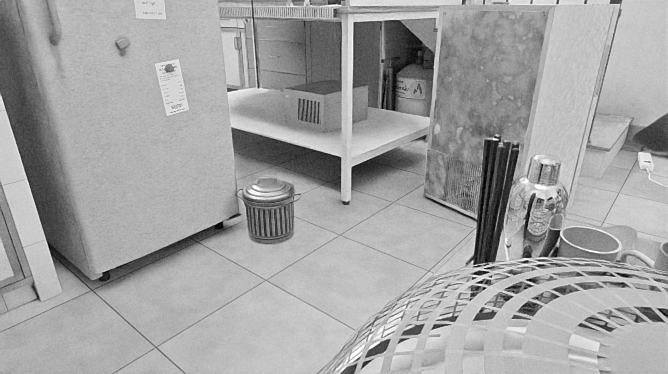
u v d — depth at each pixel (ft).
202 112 4.831
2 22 3.823
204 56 4.683
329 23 10.058
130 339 3.920
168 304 4.376
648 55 8.712
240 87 14.182
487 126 5.463
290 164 8.187
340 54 10.126
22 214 4.076
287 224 5.456
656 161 8.277
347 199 6.476
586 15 4.860
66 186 4.117
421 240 5.543
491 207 1.733
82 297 4.485
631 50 8.864
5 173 3.888
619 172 7.745
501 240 2.561
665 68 8.603
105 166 4.157
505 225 2.176
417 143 9.392
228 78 14.474
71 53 3.694
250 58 12.174
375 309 4.294
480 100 5.458
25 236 4.143
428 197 6.772
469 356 1.701
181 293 4.542
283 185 5.401
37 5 3.436
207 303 4.388
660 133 8.442
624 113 9.278
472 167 5.800
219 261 5.105
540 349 0.913
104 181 4.189
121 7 3.895
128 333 3.991
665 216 6.144
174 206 4.854
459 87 5.674
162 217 4.771
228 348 3.813
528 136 5.038
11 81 4.193
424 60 9.348
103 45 3.859
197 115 4.787
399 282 4.709
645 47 8.703
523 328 1.755
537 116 4.946
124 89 4.099
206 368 3.605
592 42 5.134
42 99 3.784
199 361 3.676
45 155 4.226
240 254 5.246
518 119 5.091
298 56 10.980
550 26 4.541
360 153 6.444
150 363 3.657
